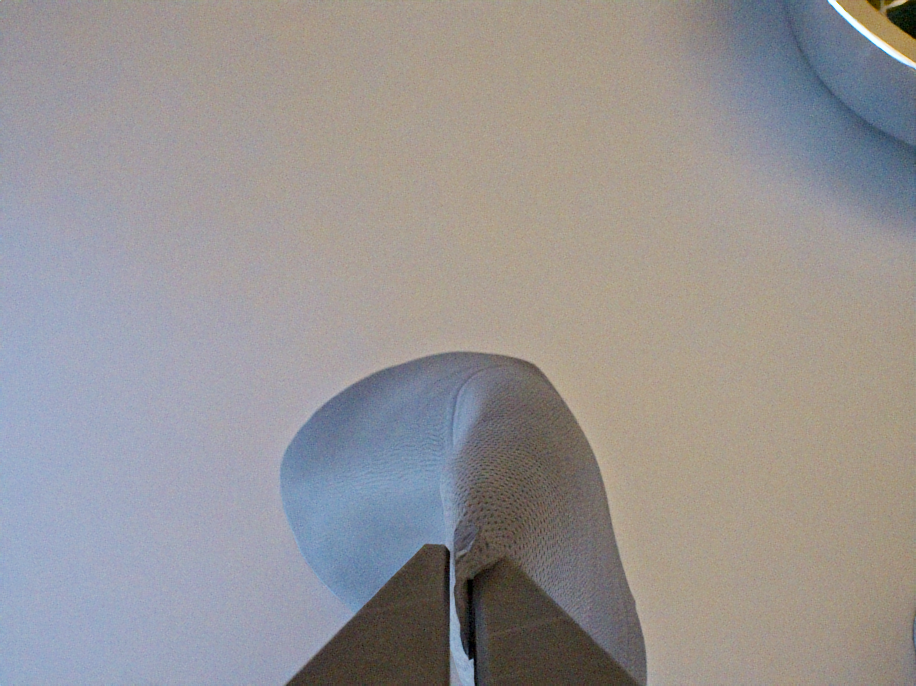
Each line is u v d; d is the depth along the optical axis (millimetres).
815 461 295
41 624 296
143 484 310
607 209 335
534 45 364
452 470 134
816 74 339
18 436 320
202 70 373
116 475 312
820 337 310
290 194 348
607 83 355
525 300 324
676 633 279
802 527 288
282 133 358
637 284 323
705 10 364
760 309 316
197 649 289
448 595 91
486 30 369
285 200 347
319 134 357
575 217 335
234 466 310
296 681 73
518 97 356
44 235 350
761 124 343
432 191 343
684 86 352
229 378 322
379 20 375
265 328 328
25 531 307
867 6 259
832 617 278
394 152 351
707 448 300
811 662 273
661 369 311
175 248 343
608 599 194
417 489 231
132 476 311
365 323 326
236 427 315
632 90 353
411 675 74
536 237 333
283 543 299
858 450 295
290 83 367
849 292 316
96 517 307
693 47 358
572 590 152
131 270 341
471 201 340
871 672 271
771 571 284
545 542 125
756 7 362
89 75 376
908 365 304
